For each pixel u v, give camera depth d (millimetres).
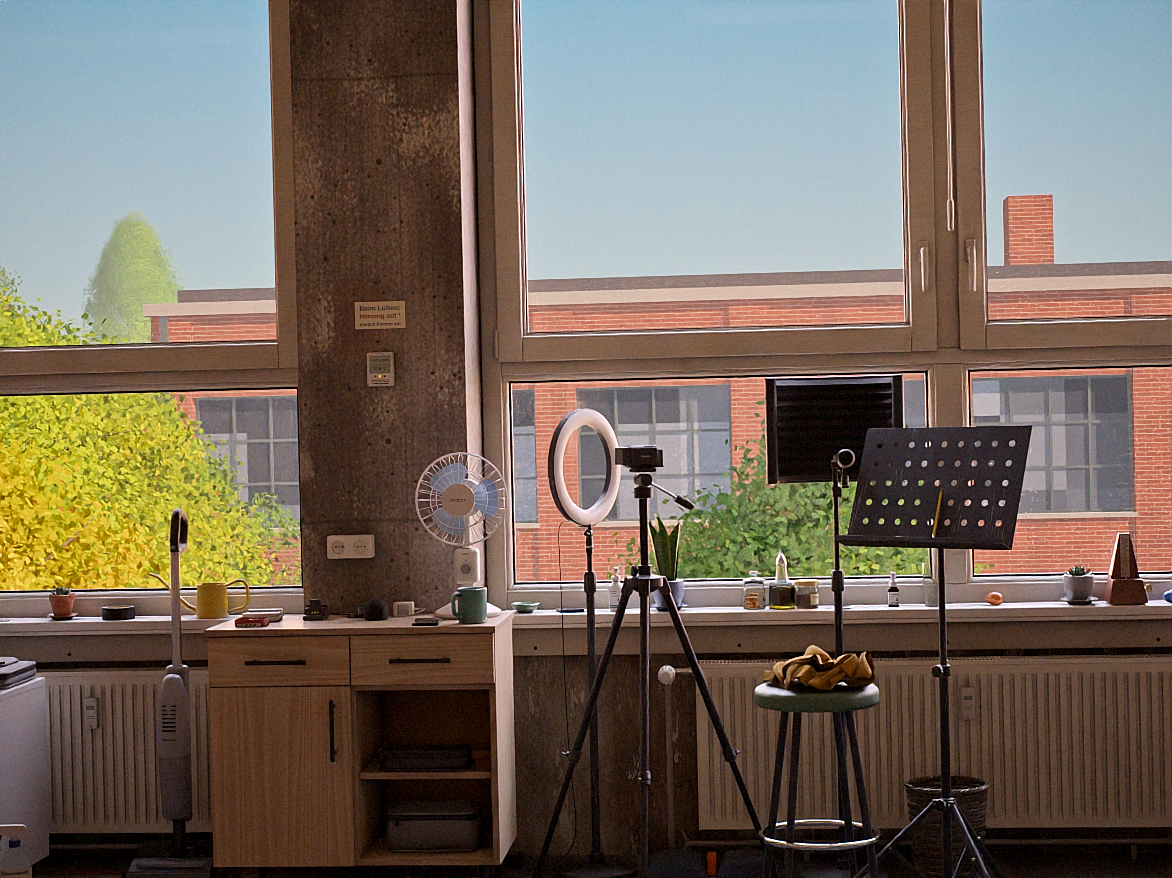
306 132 5832
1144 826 5787
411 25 5802
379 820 5741
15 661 5811
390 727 5814
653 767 6039
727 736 5889
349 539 5784
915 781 5749
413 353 5811
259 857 5449
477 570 5648
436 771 5457
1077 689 5799
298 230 5837
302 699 5435
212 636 5447
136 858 5864
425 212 5804
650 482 5466
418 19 5800
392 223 5812
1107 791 5798
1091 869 5712
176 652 5906
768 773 5886
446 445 5805
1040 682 5808
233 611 6124
